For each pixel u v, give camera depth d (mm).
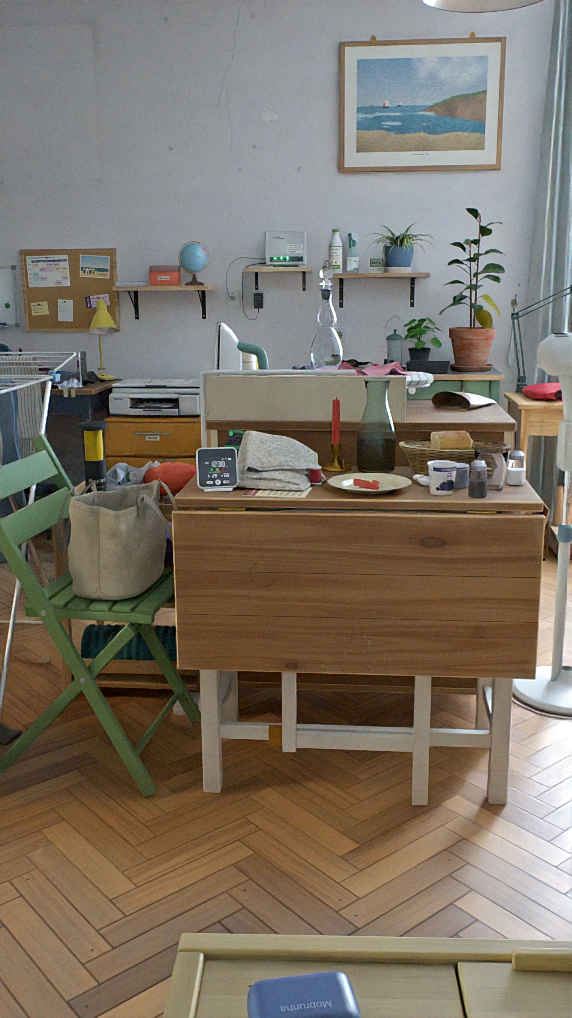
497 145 4253
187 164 4415
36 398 3021
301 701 2737
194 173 4421
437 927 1774
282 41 4253
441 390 4138
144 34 4299
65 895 1876
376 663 2069
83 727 2588
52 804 2205
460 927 1773
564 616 2712
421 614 2033
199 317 4576
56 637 2172
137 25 4293
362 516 1994
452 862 1972
